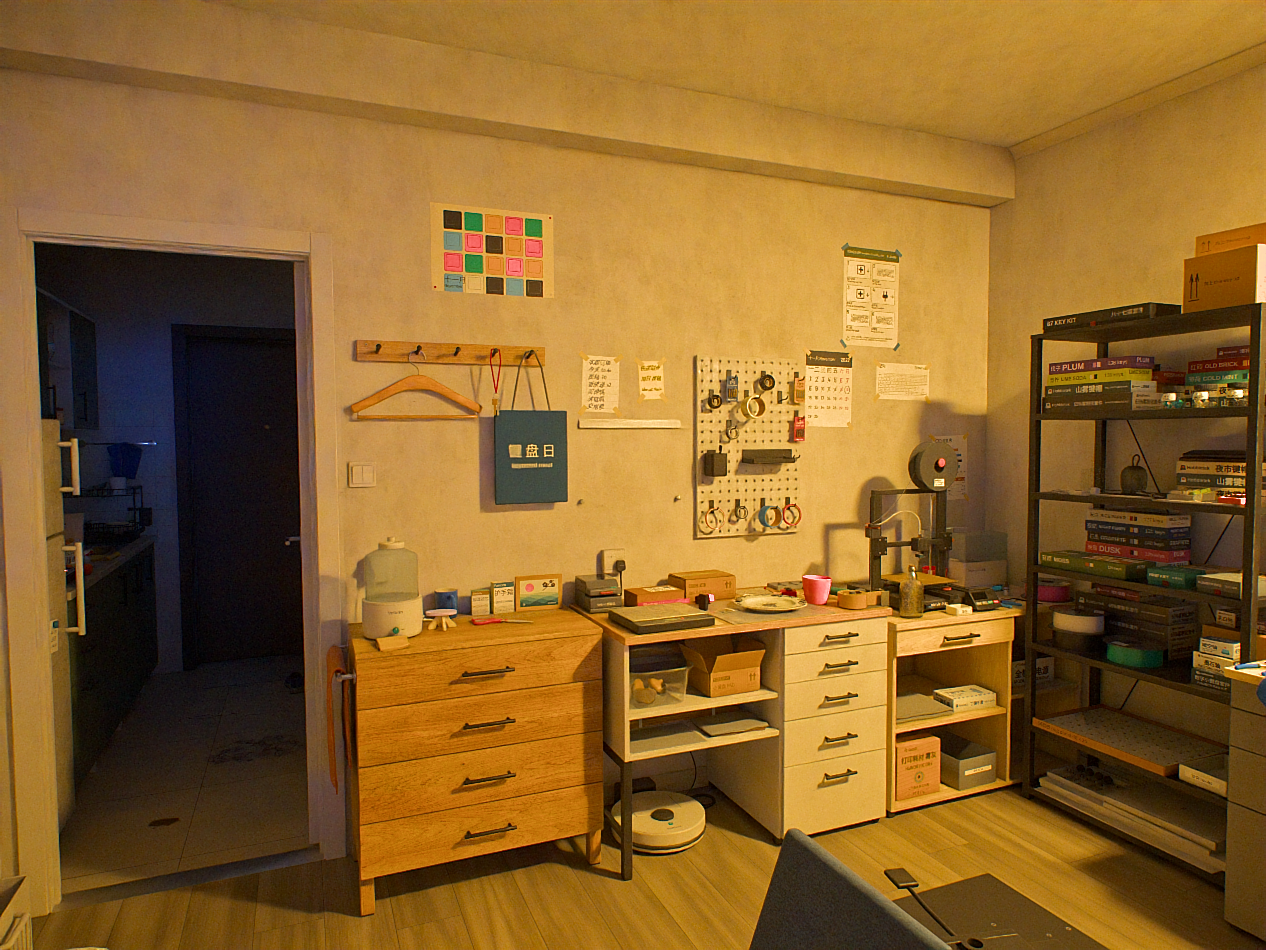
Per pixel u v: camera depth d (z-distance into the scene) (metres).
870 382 3.478
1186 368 2.898
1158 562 2.846
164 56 2.289
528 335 2.880
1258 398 2.318
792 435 3.310
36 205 2.303
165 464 4.805
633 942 2.234
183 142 2.438
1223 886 2.437
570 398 2.952
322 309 2.598
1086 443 3.273
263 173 2.526
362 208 2.644
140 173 2.398
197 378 4.941
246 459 5.066
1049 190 3.404
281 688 4.531
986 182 3.501
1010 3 2.359
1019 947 1.495
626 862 2.538
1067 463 3.357
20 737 2.333
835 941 1.401
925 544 3.214
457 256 2.770
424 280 2.731
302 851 2.728
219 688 4.538
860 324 3.443
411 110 2.570
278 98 2.474
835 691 2.789
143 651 4.380
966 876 2.558
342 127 2.610
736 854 2.701
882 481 3.527
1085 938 1.599
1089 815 2.851
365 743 2.309
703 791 3.183
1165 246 2.957
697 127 2.950
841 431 3.430
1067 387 2.920
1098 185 3.197
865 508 3.498
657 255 3.062
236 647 5.091
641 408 3.064
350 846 2.718
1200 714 2.882
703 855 2.696
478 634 2.509
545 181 2.880
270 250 2.543
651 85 2.872
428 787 2.384
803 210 3.308
